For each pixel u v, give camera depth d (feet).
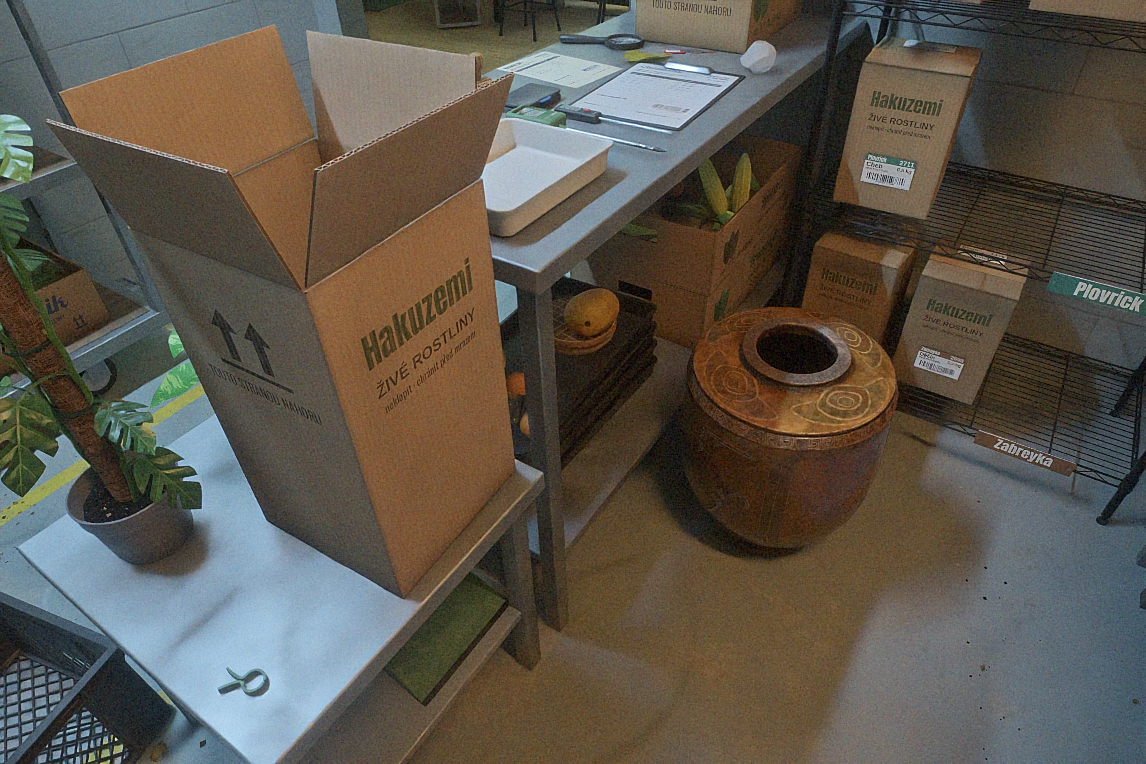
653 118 3.900
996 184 5.643
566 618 4.615
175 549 3.066
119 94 2.141
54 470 5.822
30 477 2.353
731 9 4.674
